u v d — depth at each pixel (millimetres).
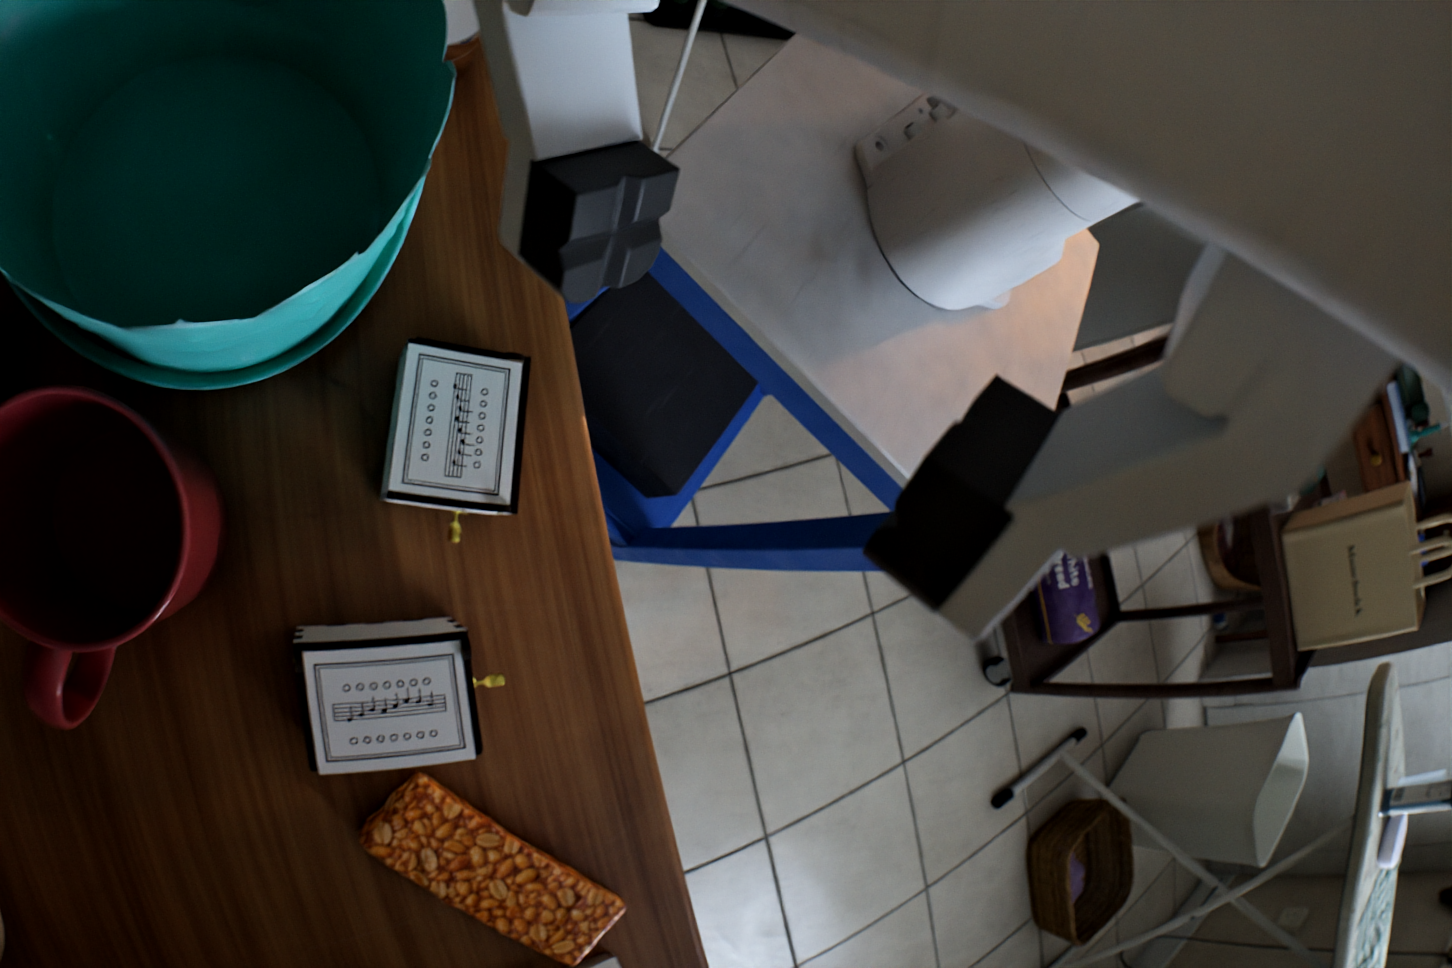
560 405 334
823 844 1001
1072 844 1021
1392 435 1267
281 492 263
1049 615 1240
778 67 563
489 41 88
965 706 1251
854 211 529
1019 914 1019
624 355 970
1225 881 1132
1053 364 559
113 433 238
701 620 1142
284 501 262
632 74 99
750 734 1069
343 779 217
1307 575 773
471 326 333
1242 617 1786
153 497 234
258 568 245
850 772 1094
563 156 91
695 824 952
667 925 228
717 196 480
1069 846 1022
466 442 267
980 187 456
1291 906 824
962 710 1244
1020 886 1062
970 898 1016
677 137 1599
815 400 457
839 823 1033
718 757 1028
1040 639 1255
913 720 1194
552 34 89
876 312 495
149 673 204
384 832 202
